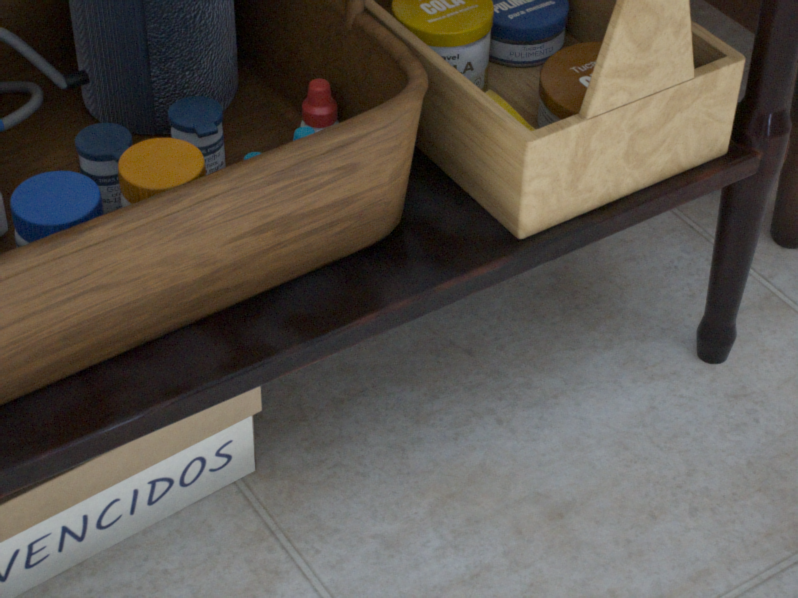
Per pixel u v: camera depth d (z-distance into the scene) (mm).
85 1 904
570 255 1183
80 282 762
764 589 950
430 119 933
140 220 751
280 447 1030
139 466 934
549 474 1017
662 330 1122
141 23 900
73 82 941
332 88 929
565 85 938
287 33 953
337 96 927
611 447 1036
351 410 1057
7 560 913
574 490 1007
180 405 800
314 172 814
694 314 1136
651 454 1032
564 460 1026
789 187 1156
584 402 1066
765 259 1183
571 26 1041
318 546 969
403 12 951
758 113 954
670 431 1048
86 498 920
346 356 1096
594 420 1054
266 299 854
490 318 1128
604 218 914
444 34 935
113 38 910
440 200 922
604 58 847
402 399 1065
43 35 991
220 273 820
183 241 787
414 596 942
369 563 960
